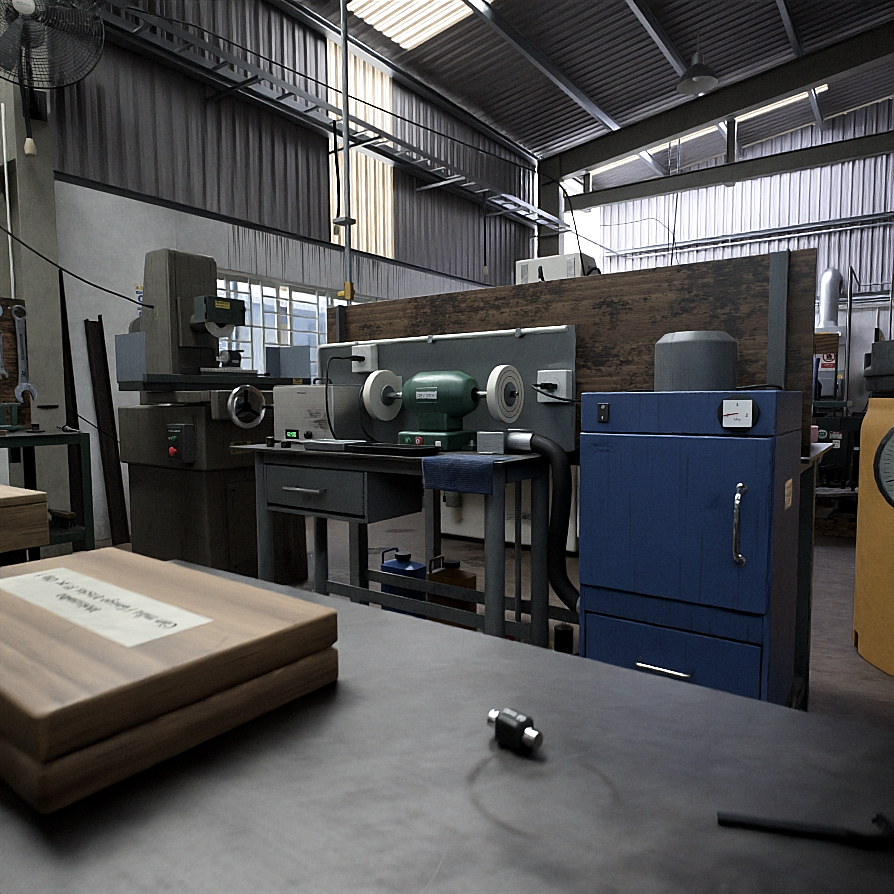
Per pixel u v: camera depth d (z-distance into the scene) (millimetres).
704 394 1177
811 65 7671
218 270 5336
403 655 352
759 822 208
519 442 1592
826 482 5324
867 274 9679
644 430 1245
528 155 9493
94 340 4510
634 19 6966
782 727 273
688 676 1199
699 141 10168
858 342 9679
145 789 232
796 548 1384
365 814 217
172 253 3423
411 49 7006
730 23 7206
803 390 1428
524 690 309
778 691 1247
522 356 1779
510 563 3885
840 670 2336
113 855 199
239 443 3154
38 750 215
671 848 200
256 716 282
